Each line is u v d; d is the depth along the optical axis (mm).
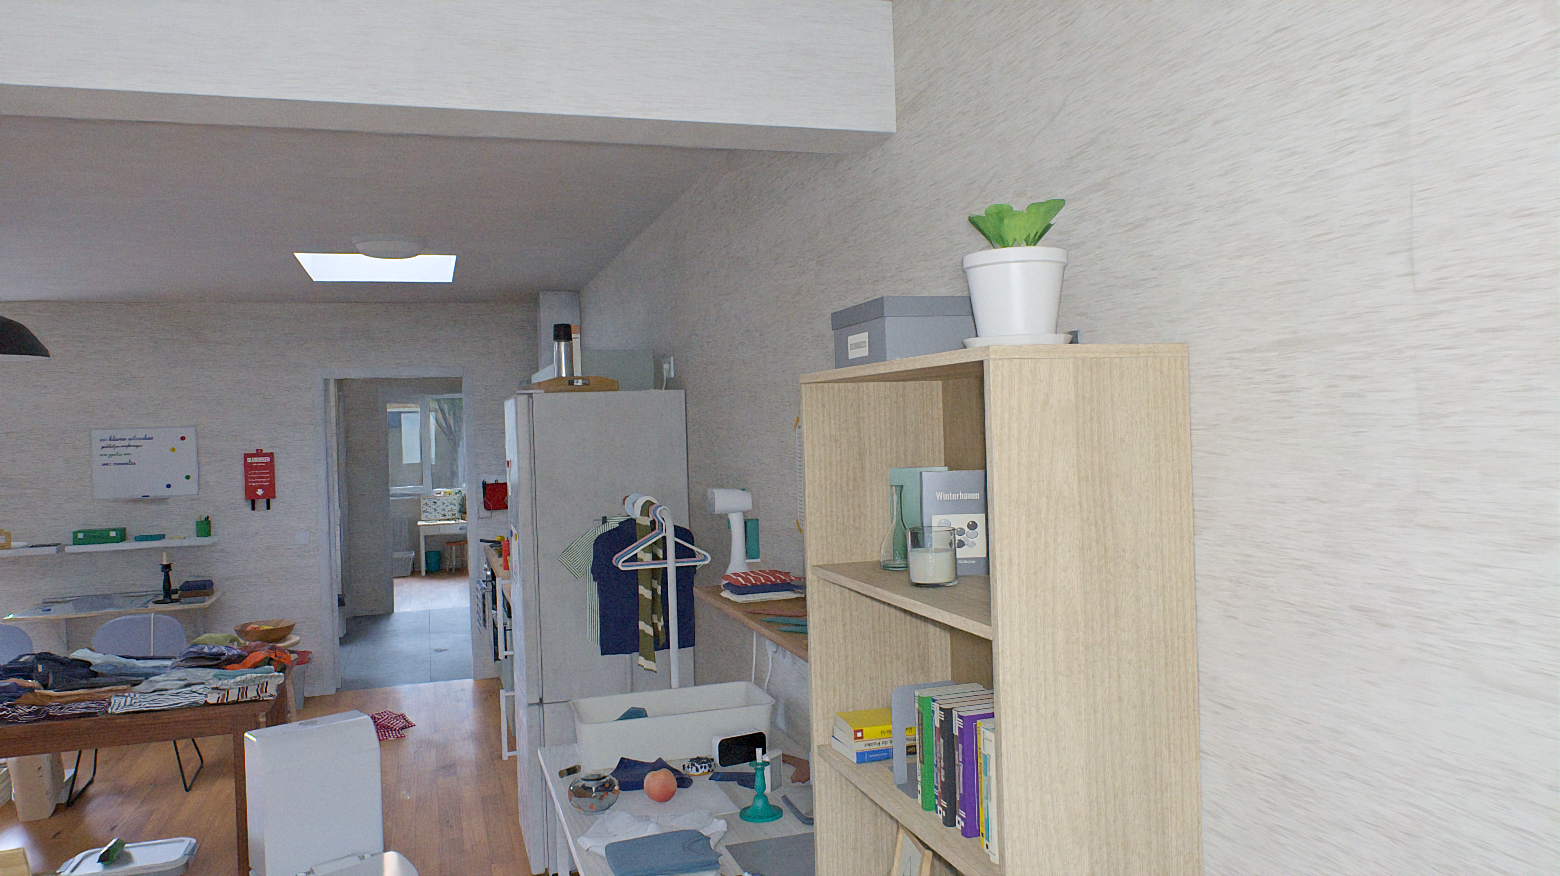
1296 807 1317
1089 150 1675
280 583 7207
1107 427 1433
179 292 6566
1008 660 1387
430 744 6047
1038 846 1400
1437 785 1130
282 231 4732
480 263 5817
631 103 2167
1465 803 1100
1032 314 1526
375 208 4315
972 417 2039
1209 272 1430
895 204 2362
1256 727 1377
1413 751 1156
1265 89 1325
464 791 5238
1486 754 1076
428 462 13871
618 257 5666
